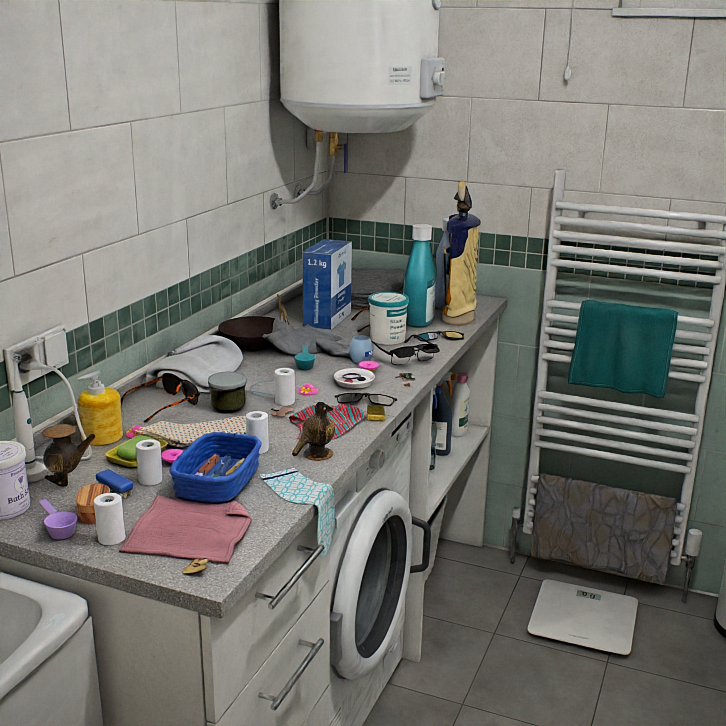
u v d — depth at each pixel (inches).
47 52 68.46
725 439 109.47
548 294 108.36
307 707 72.74
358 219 118.41
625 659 104.54
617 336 106.29
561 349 113.65
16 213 68.01
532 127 106.28
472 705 97.22
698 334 102.89
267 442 72.85
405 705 97.08
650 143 101.94
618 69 100.72
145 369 86.11
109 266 79.24
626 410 108.87
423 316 102.28
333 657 79.20
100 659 60.05
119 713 61.10
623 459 110.98
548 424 117.56
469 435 117.35
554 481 115.24
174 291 89.22
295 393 84.33
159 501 64.27
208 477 63.82
